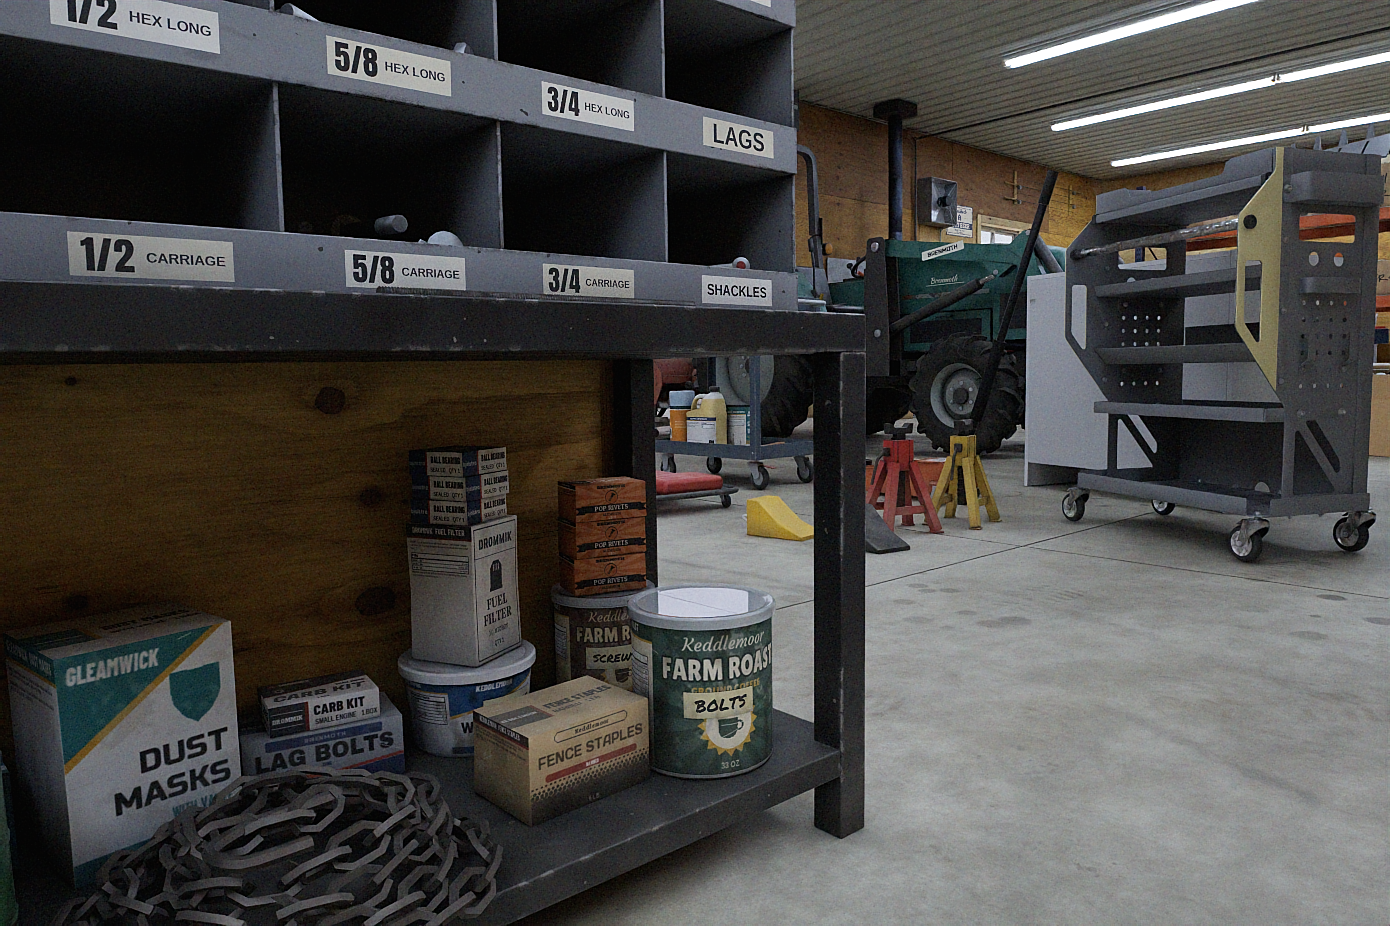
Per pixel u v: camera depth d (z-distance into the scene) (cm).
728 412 420.9
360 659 103.5
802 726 103.7
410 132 80.6
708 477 329.2
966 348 497.9
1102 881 88.5
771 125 98.0
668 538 278.7
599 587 109.6
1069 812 102.6
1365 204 224.9
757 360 380.1
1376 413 482.4
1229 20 754.8
